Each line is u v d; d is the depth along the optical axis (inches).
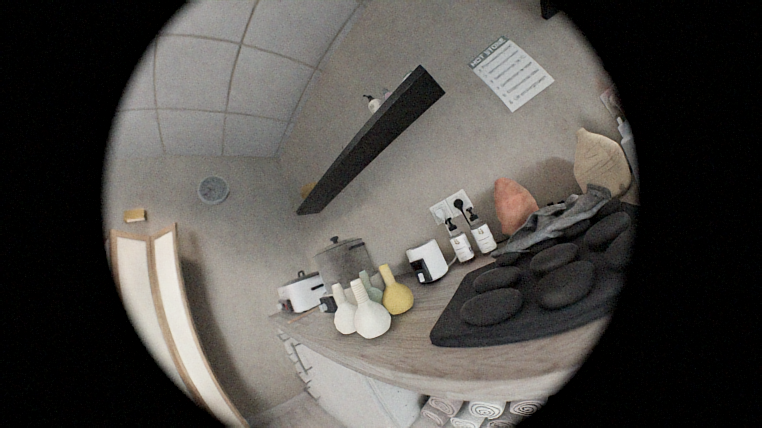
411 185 31.01
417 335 9.99
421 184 29.61
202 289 36.36
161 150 38.81
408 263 32.53
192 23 16.78
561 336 3.40
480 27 18.32
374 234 38.34
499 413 5.61
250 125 55.17
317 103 51.93
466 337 7.15
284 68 42.69
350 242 25.74
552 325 4.15
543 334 4.15
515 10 13.32
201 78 30.83
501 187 16.80
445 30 22.41
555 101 14.04
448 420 9.23
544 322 4.59
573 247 6.17
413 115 27.52
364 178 39.23
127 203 26.09
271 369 36.28
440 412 9.58
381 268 16.71
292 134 66.92
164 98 26.97
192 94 32.75
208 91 35.46
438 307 12.77
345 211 44.99
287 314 33.34
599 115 9.78
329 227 51.06
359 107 38.70
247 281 47.02
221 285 40.95
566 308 4.13
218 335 32.66
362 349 10.70
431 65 25.60
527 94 16.47
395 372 7.08
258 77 41.11
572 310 3.77
